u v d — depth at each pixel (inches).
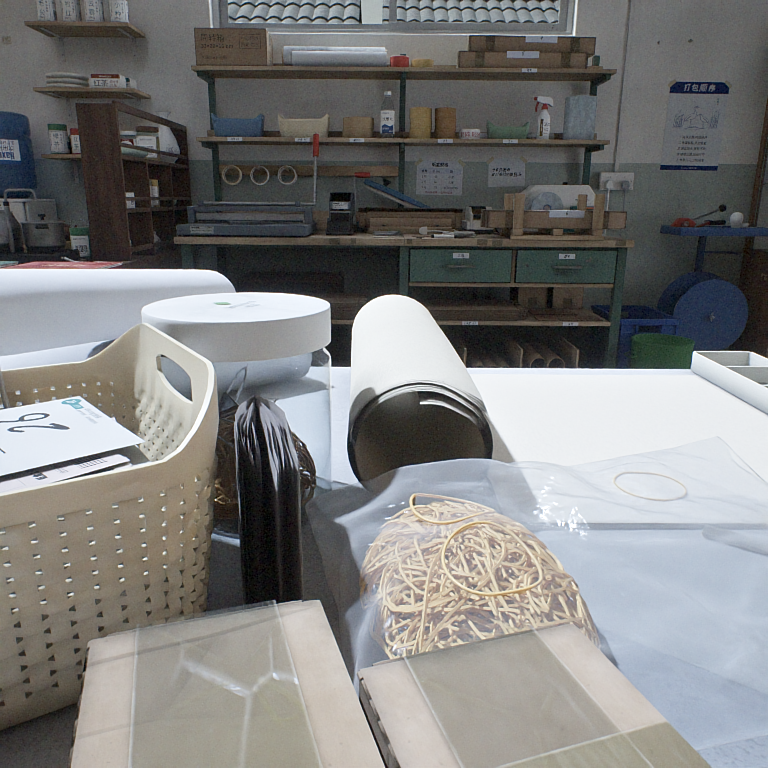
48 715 10.86
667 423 24.61
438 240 111.43
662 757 6.52
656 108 132.15
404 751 6.56
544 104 124.10
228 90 131.15
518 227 110.92
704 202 137.13
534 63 120.65
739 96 131.56
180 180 133.37
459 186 136.15
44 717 10.82
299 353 15.75
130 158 102.72
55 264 36.16
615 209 137.49
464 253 112.63
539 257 112.85
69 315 20.22
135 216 111.64
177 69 130.10
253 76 126.37
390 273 141.06
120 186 99.75
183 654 7.92
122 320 22.85
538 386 29.35
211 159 134.70
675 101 131.75
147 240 112.73
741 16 127.64
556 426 24.17
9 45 128.89
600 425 24.33
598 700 7.25
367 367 20.13
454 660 7.86
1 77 130.46
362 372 20.20
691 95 131.45
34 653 10.09
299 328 15.60
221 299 17.92
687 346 113.16
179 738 6.70
